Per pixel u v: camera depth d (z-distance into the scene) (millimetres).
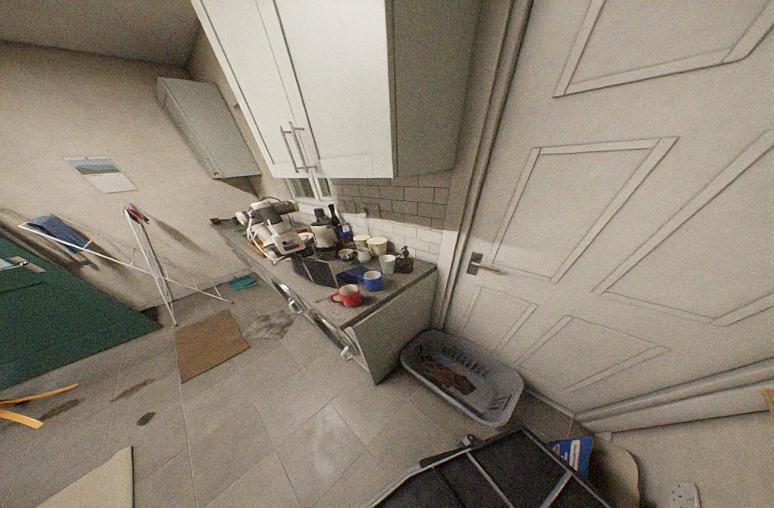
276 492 855
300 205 1844
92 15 987
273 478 894
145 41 1207
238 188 2136
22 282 1221
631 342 649
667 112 375
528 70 456
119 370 1463
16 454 1048
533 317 840
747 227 391
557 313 759
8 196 1324
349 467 908
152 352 1589
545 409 1050
